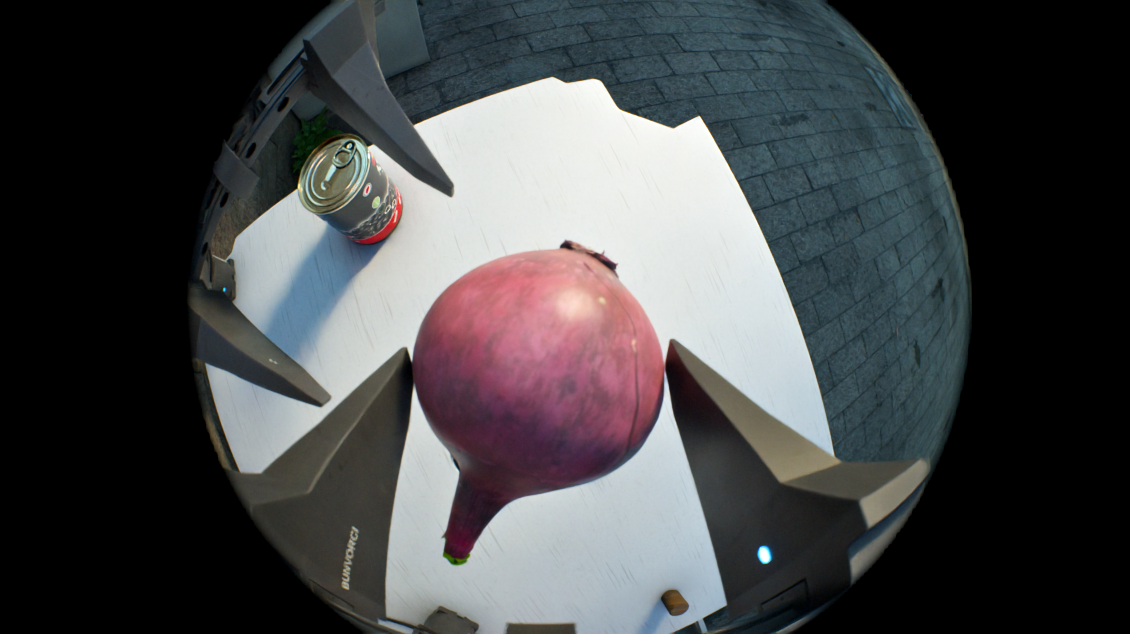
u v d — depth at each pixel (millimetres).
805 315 1262
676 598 339
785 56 1431
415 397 356
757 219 1275
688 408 95
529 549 352
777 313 415
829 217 1334
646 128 419
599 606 352
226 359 74
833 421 1239
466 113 394
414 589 326
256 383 80
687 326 399
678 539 372
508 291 88
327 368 346
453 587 334
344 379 348
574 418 82
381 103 90
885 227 1390
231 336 79
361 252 364
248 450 312
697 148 425
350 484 67
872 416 1272
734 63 1363
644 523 370
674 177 416
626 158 411
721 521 79
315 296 352
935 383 1378
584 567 357
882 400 1288
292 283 348
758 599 58
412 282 368
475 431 83
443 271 373
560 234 392
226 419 308
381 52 1000
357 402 79
